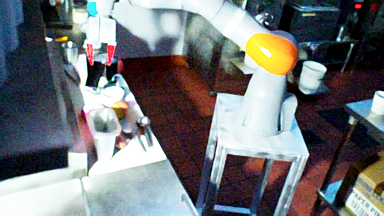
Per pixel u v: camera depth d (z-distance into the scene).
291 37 1.374
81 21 2.351
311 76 3.624
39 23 0.684
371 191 1.934
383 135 1.737
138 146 1.318
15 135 0.391
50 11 2.469
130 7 3.411
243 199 2.361
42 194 1.051
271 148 1.406
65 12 2.504
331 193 2.202
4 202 1.005
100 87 1.594
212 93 3.464
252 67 3.115
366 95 4.121
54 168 0.399
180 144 2.771
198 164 2.598
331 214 2.366
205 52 3.414
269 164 1.910
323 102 3.792
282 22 3.637
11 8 0.551
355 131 3.355
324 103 3.775
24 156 0.373
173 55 3.919
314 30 3.645
